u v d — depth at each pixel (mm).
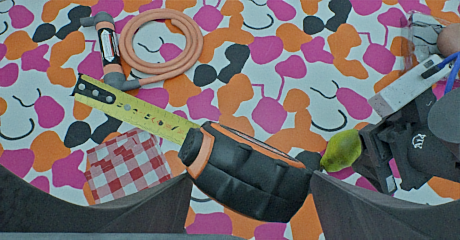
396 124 296
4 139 511
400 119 298
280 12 617
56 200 51
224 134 121
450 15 607
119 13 622
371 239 79
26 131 517
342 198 100
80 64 571
